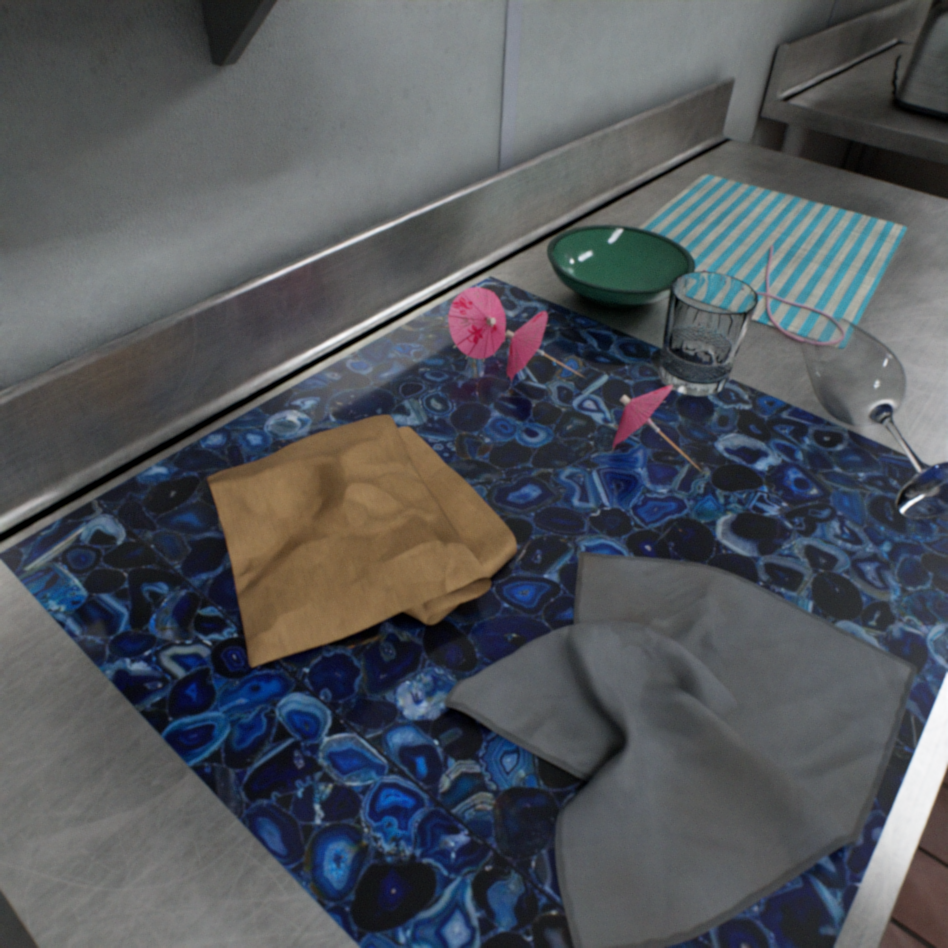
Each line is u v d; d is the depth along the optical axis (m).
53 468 0.623
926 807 0.452
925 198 1.199
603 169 1.105
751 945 0.393
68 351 0.619
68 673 0.506
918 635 0.547
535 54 0.910
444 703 0.489
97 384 0.620
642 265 0.936
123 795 0.445
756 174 1.246
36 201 0.544
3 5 0.469
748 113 1.519
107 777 0.453
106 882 0.408
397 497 0.599
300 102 0.683
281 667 0.513
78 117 0.539
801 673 0.520
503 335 0.805
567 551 0.601
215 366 0.710
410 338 0.828
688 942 0.393
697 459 0.689
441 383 0.766
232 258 0.706
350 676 0.510
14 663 0.510
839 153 2.207
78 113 0.538
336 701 0.495
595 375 0.785
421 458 0.676
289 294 0.741
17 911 0.394
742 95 1.454
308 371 0.779
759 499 0.652
